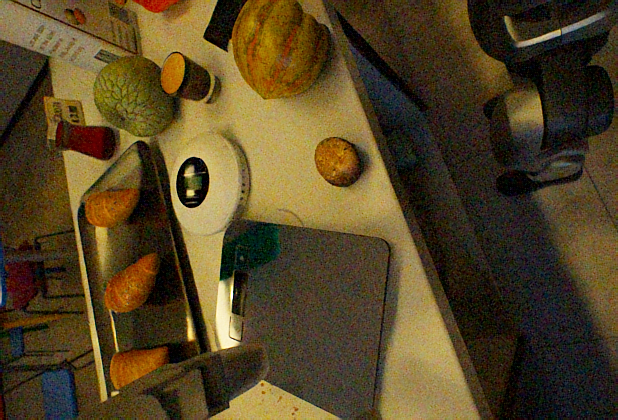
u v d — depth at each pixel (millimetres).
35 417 3225
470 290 997
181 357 481
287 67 301
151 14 542
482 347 885
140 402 108
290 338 350
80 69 686
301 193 370
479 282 984
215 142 411
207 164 406
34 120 3333
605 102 398
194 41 479
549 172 716
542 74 410
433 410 289
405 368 303
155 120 465
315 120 361
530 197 1015
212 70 456
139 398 112
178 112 498
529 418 601
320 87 358
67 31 467
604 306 917
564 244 967
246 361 176
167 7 486
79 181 682
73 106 667
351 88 338
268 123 399
